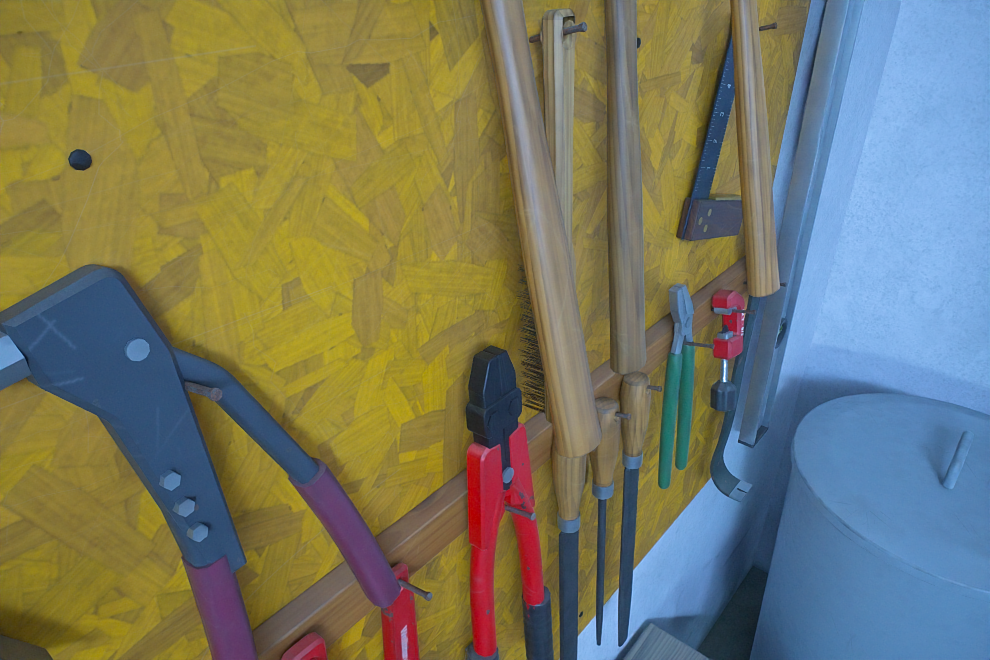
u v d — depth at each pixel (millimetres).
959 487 949
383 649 528
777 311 889
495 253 477
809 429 1081
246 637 338
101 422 298
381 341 417
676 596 1238
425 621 564
